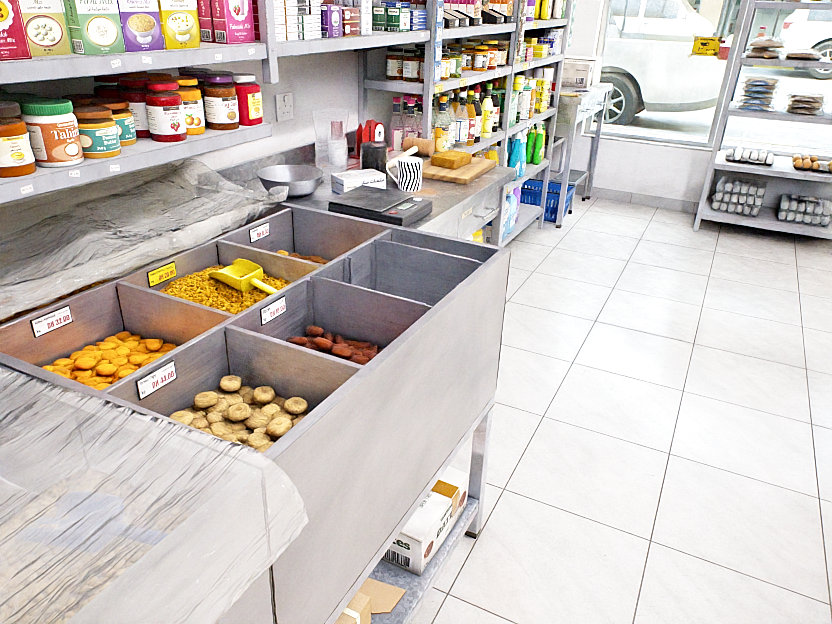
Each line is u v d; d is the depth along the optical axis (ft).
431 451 4.472
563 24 12.343
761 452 7.562
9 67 3.590
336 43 6.146
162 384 3.428
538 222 14.341
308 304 4.492
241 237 5.259
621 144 15.976
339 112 8.259
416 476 4.312
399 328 4.232
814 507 6.785
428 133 8.293
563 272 12.207
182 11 4.551
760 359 9.506
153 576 2.207
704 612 5.581
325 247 5.762
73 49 4.017
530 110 11.950
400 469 4.025
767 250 13.633
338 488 3.310
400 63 8.327
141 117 4.791
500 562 5.966
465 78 8.920
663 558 6.087
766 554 6.187
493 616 5.456
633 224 14.905
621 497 6.794
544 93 12.410
